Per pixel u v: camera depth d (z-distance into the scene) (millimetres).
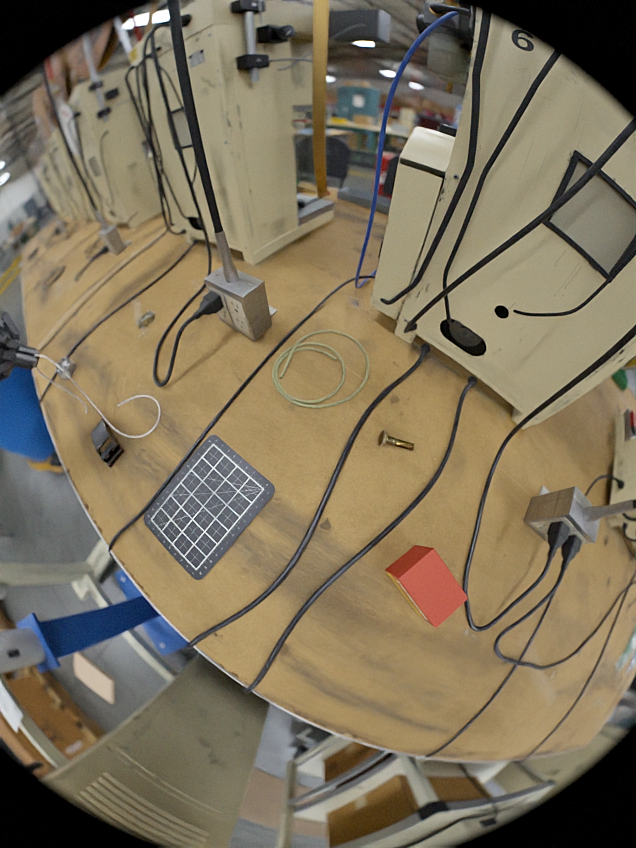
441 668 231
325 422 380
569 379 230
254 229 450
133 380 418
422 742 163
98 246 689
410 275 320
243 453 364
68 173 518
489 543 302
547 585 258
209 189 212
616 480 254
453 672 224
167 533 316
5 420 664
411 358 422
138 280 544
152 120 198
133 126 345
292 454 363
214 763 200
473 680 210
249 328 408
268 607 284
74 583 804
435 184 185
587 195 67
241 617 277
